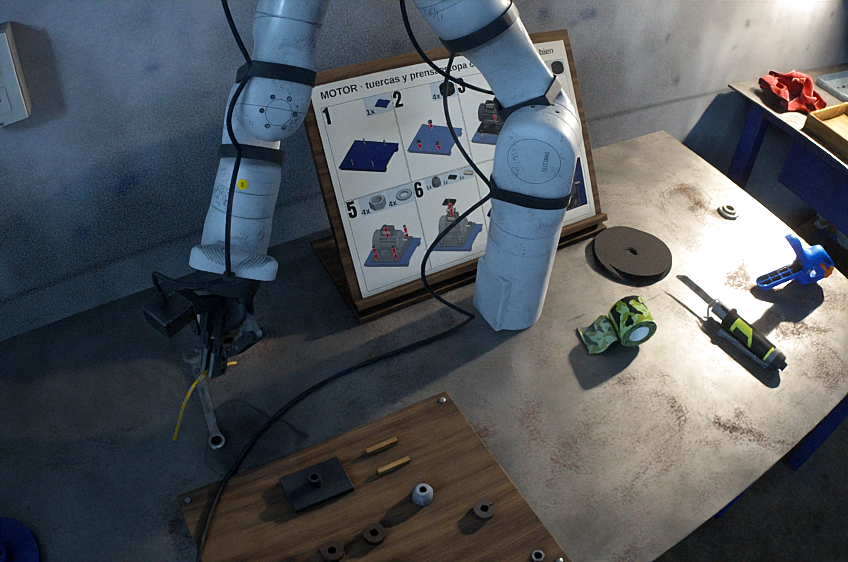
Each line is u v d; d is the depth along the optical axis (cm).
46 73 61.9
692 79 124.5
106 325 85.0
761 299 93.3
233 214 62.8
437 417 75.8
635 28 106.0
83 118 68.5
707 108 134.6
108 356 80.9
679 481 69.9
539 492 69.4
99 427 72.3
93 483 66.2
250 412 76.1
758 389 80.1
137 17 64.1
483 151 91.2
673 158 122.6
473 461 71.4
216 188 63.1
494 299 84.5
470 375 81.8
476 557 62.4
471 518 65.9
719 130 143.5
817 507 141.7
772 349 82.2
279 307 89.3
